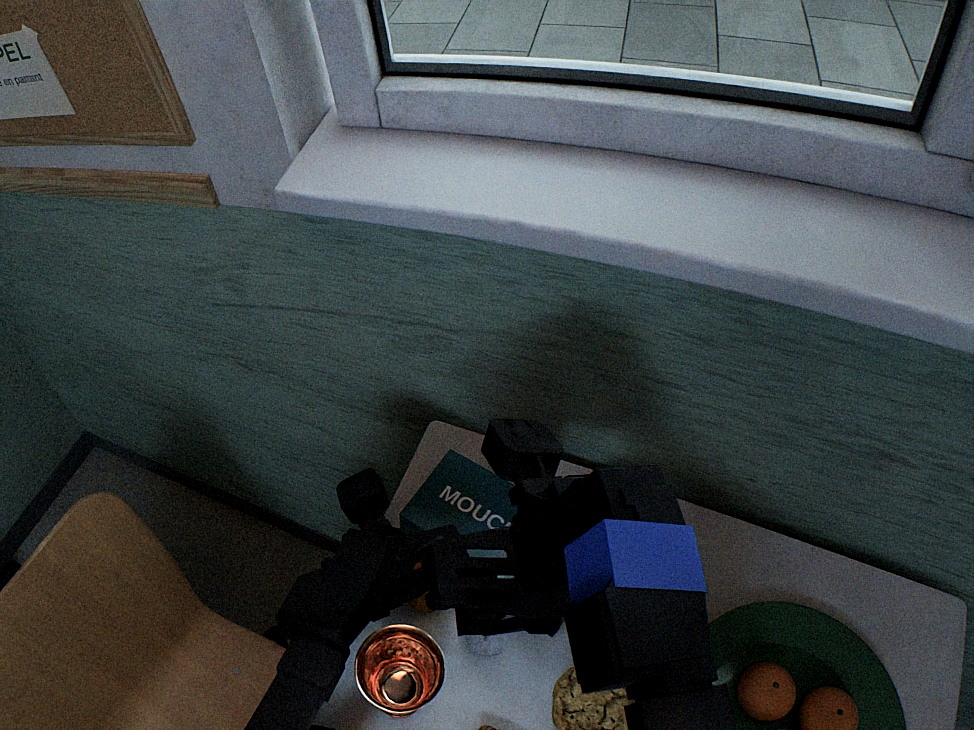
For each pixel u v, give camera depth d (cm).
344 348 86.2
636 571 24.2
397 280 69.3
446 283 64.5
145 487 187.3
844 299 28.7
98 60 70.2
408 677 61.6
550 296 55.6
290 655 47.6
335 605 48.9
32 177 98.5
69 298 131.2
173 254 95.3
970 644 35.9
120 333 129.4
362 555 51.4
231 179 74.5
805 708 37.1
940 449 31.0
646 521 25.4
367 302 75.8
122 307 119.8
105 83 72.8
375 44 56.7
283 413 112.5
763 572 48.1
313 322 86.4
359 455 106.3
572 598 27.7
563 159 47.8
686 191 39.5
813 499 45.2
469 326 66.8
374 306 75.5
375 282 72.1
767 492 49.7
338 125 65.5
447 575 37.3
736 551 50.9
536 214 46.0
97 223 101.6
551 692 54.5
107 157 86.2
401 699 60.5
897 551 39.5
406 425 90.2
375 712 62.8
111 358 142.6
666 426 55.3
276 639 108.0
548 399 66.0
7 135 94.8
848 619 40.2
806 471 44.2
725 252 35.1
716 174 38.7
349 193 58.1
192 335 111.5
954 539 33.2
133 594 97.4
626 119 42.4
